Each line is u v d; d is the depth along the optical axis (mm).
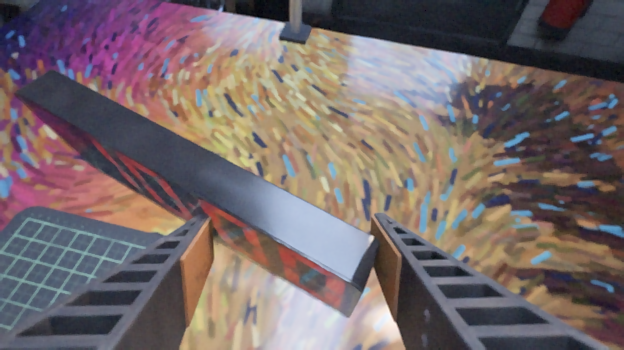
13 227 491
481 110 687
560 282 487
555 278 490
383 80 727
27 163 560
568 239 528
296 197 127
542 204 563
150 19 815
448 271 96
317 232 120
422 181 578
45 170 554
